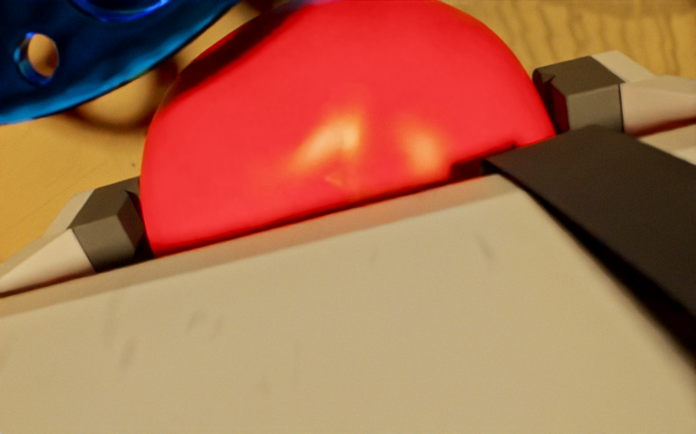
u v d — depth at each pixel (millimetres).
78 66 55
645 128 74
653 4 107
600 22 110
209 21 53
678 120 68
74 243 86
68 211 93
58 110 58
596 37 112
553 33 112
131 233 89
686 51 112
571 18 110
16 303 51
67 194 134
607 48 113
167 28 53
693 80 69
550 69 86
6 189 134
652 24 109
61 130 126
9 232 141
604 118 78
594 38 112
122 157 129
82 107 123
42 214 137
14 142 127
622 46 113
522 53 115
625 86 74
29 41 56
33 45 115
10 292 77
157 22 53
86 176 132
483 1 110
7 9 53
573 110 77
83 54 55
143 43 54
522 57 115
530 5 110
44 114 58
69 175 132
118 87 57
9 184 133
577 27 111
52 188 134
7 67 55
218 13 52
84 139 127
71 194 134
